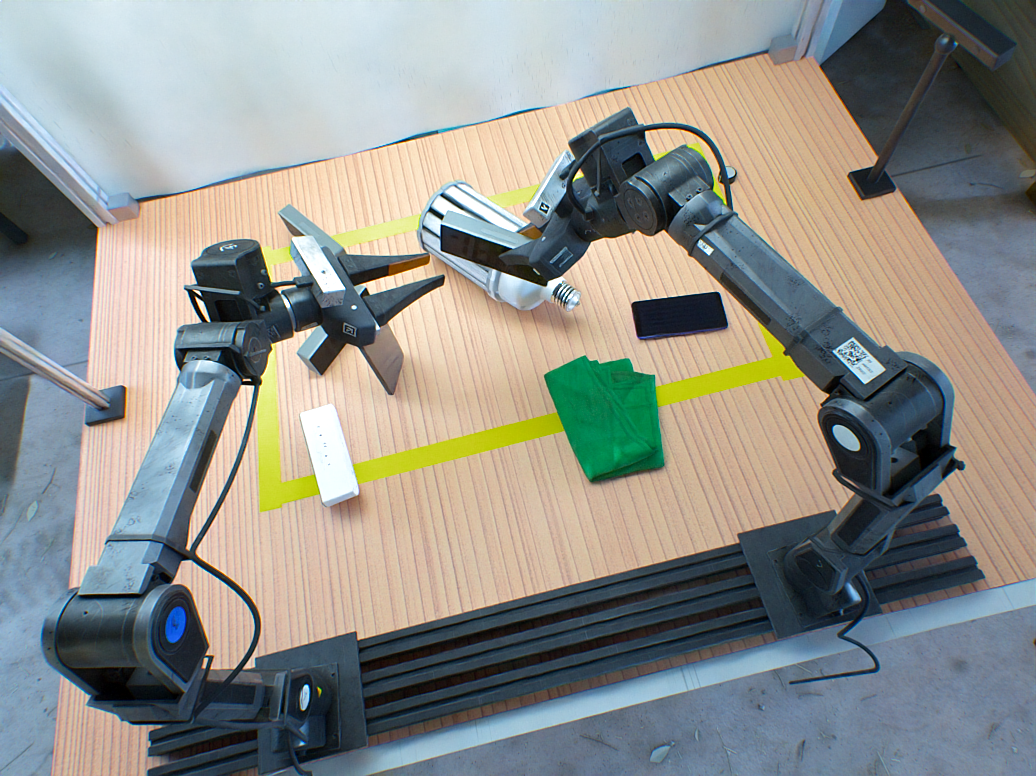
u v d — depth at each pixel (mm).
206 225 1294
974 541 914
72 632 498
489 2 1141
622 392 1050
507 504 995
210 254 693
